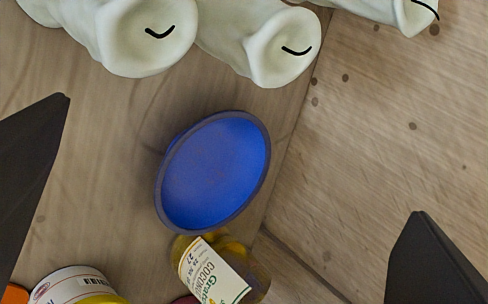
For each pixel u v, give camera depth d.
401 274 0.099
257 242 0.529
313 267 0.475
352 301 0.443
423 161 0.391
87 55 0.323
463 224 0.366
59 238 0.374
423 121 0.390
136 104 0.363
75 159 0.353
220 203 0.427
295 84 0.452
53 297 0.364
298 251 0.489
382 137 0.418
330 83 0.456
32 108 0.080
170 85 0.373
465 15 0.359
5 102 0.303
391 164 0.412
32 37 0.295
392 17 0.318
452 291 0.082
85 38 0.224
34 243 0.362
